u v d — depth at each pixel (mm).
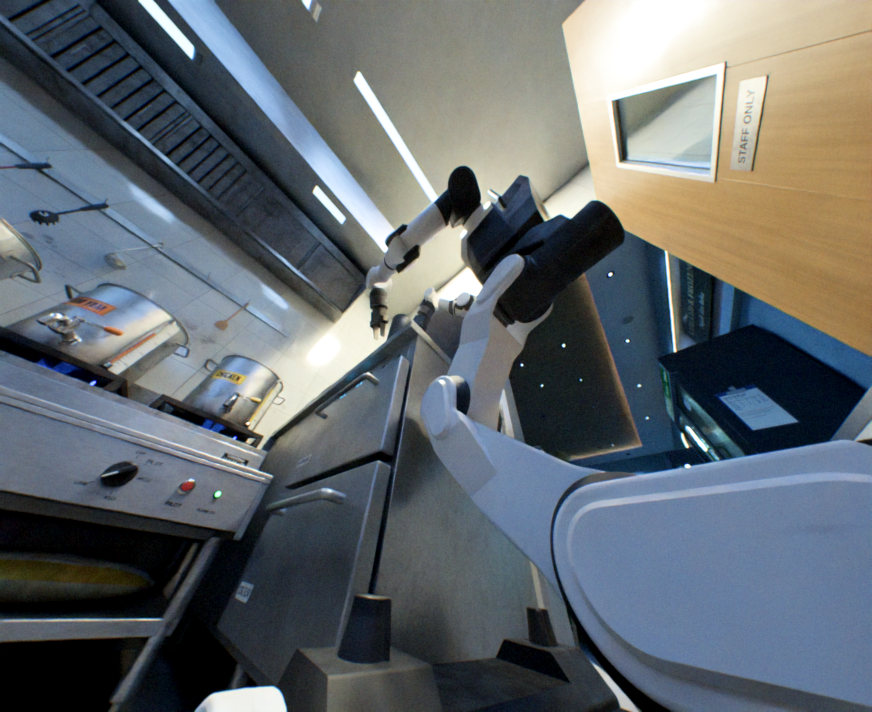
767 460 132
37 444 449
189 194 1531
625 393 4712
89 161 1268
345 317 2392
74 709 489
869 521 100
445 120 1727
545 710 223
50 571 463
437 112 1701
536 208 558
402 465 440
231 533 640
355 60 1562
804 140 462
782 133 488
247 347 1517
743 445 1537
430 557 403
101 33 1270
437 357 759
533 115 1669
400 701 164
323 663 172
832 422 1355
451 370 546
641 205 1025
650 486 164
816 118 435
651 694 125
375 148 1875
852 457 113
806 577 104
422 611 350
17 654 673
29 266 804
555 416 5654
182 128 1477
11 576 431
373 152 1894
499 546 589
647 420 5315
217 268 1574
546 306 525
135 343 870
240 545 799
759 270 664
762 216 594
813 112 435
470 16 1403
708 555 127
